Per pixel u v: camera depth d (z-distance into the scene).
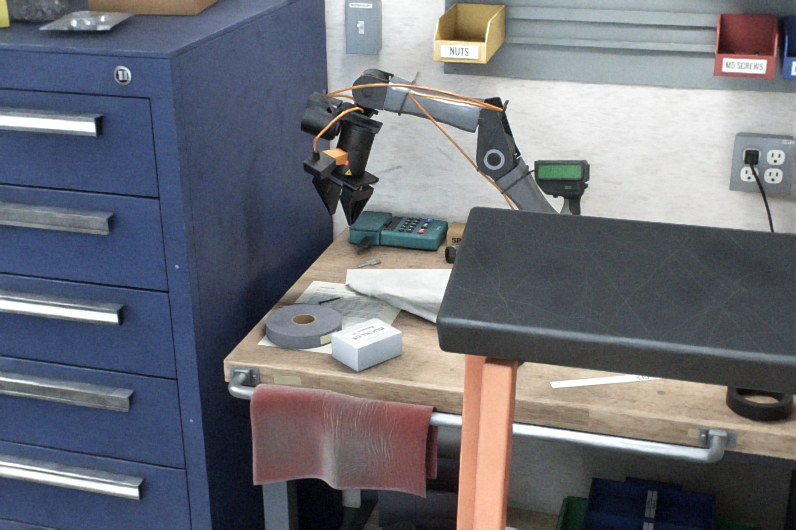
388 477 1.835
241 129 2.021
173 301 1.901
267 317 2.042
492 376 0.796
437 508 2.538
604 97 2.310
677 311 0.749
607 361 0.752
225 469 2.106
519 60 2.326
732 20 2.164
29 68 1.807
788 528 2.443
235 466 2.152
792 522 2.435
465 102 1.904
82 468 2.104
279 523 2.099
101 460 2.086
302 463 1.885
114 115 1.798
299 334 1.975
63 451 2.105
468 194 2.476
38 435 2.107
